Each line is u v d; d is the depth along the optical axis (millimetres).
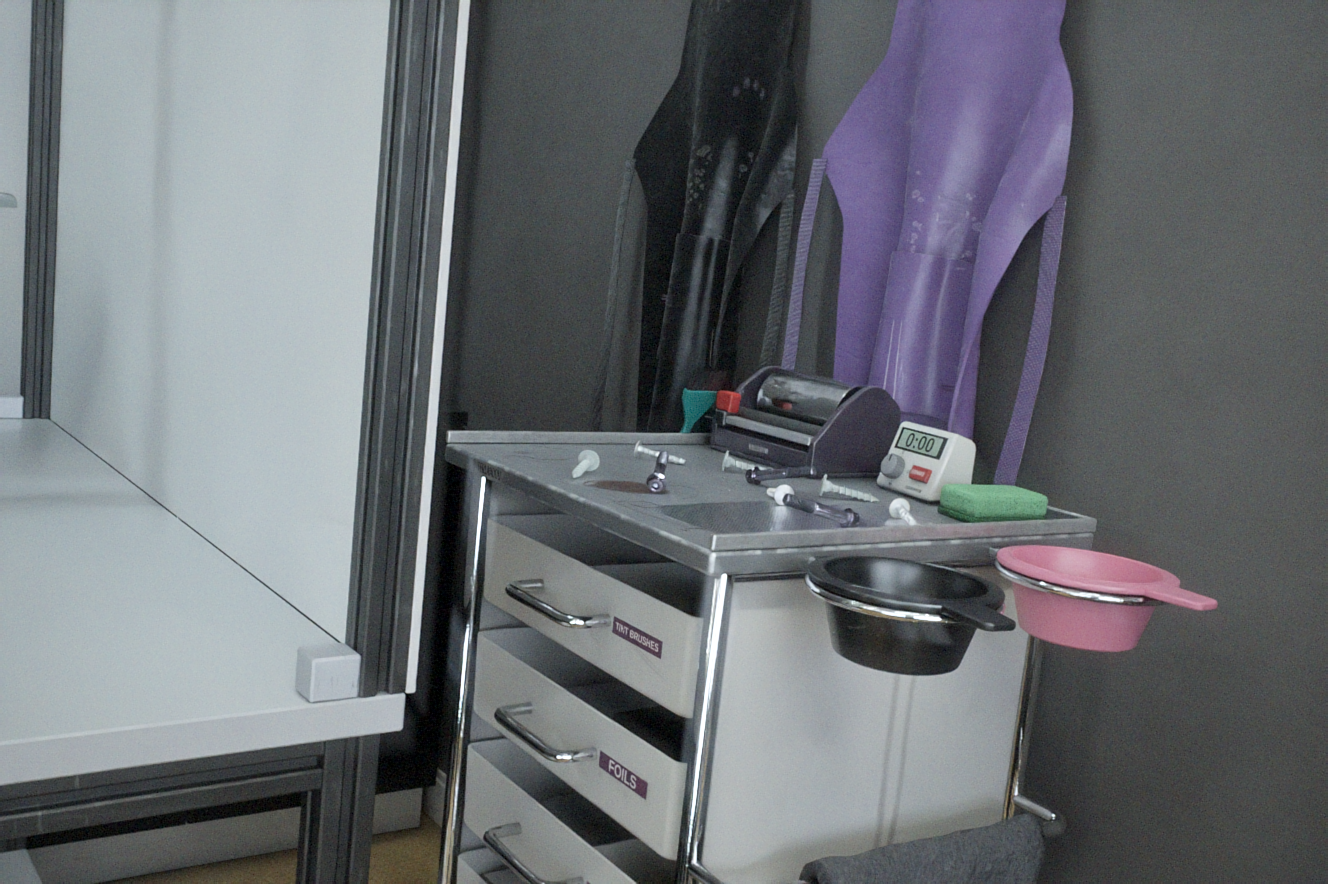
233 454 1074
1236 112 1138
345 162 886
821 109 1575
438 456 2215
